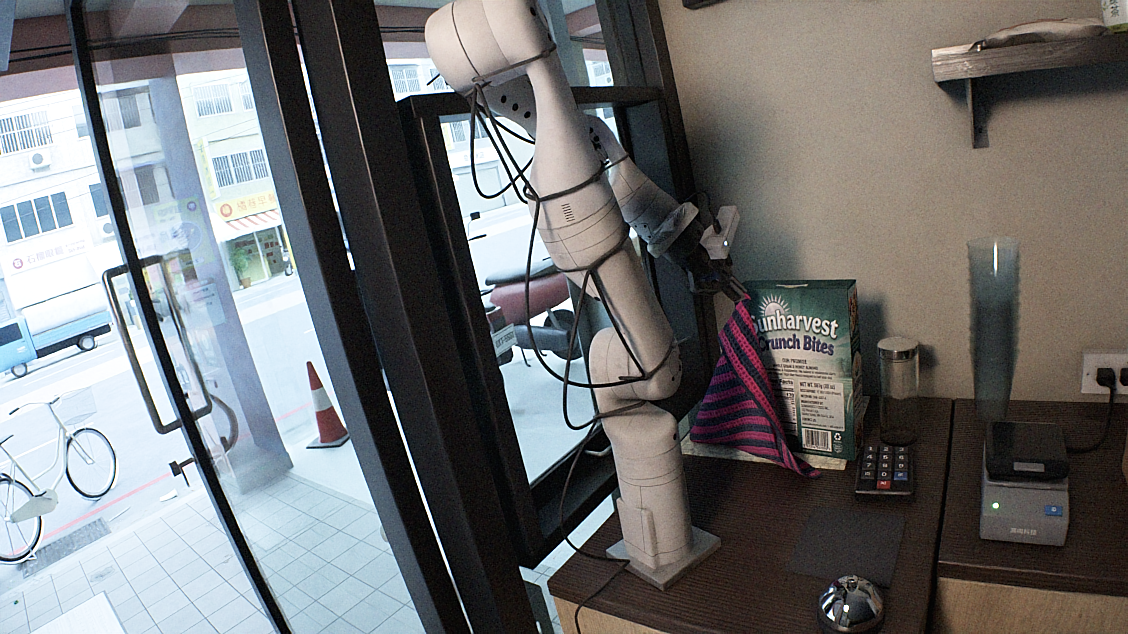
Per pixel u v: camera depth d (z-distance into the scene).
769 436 0.931
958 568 0.626
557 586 0.808
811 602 0.649
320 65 0.593
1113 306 0.774
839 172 1.020
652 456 0.729
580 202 0.576
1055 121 0.753
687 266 0.853
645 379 0.677
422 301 0.657
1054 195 0.791
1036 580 0.562
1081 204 0.766
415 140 0.669
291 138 0.586
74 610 2.376
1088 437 0.749
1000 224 0.866
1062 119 0.744
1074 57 0.556
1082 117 0.722
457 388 0.698
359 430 0.688
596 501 0.942
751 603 0.678
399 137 0.628
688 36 1.103
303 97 0.594
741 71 1.066
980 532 0.641
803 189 1.075
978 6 0.767
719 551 0.793
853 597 0.580
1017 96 0.779
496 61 0.502
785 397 0.962
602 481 0.965
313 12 0.572
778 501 0.868
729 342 0.914
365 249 0.647
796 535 0.779
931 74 0.857
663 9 1.112
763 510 0.857
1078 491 0.652
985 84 0.806
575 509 0.901
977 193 0.875
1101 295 0.783
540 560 0.831
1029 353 0.894
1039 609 0.570
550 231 0.600
